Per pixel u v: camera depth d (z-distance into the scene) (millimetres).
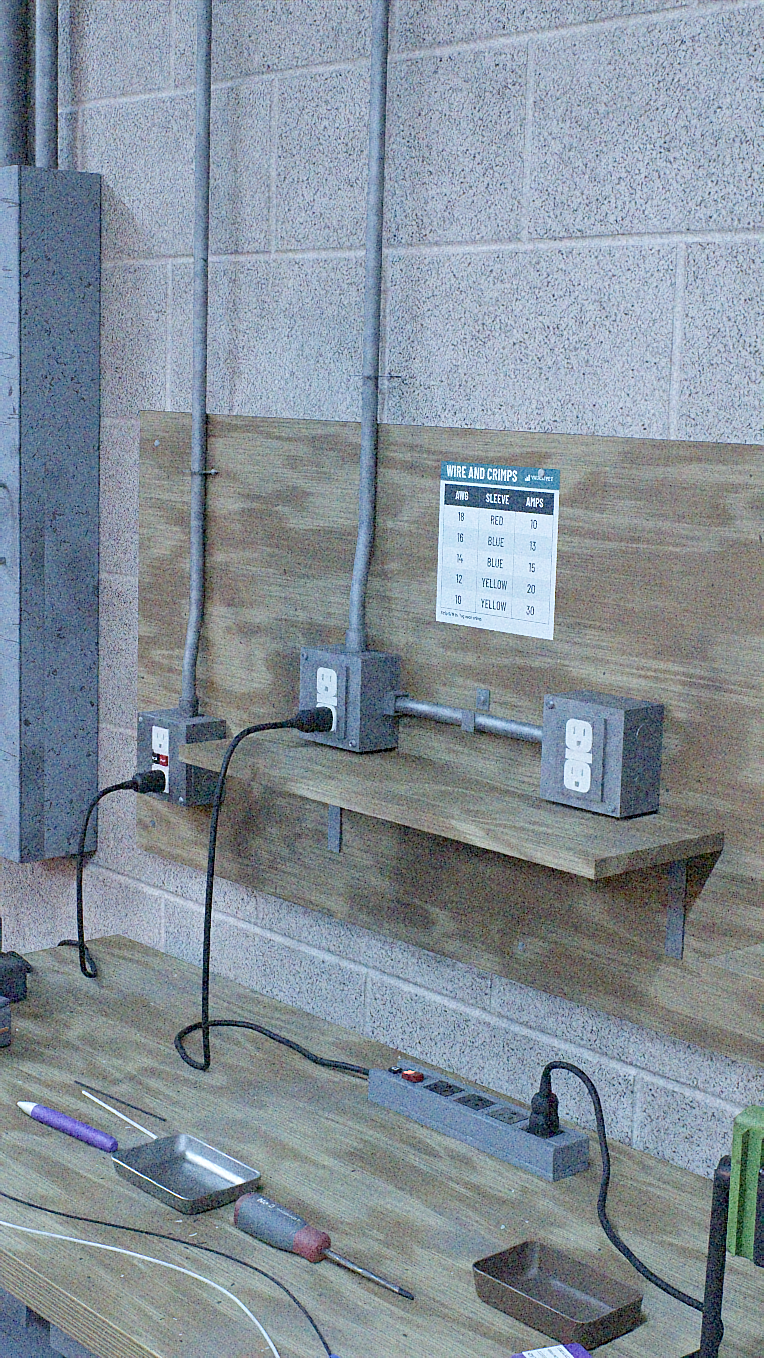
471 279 1958
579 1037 1934
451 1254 1636
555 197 1863
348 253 2101
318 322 2146
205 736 2288
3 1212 1692
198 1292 1556
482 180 1935
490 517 1940
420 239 2010
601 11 1800
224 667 2300
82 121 2466
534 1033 1986
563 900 1909
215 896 2385
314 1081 2028
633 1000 1850
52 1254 1615
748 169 1690
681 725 1776
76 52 2459
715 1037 1777
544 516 1884
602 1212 1705
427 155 1992
